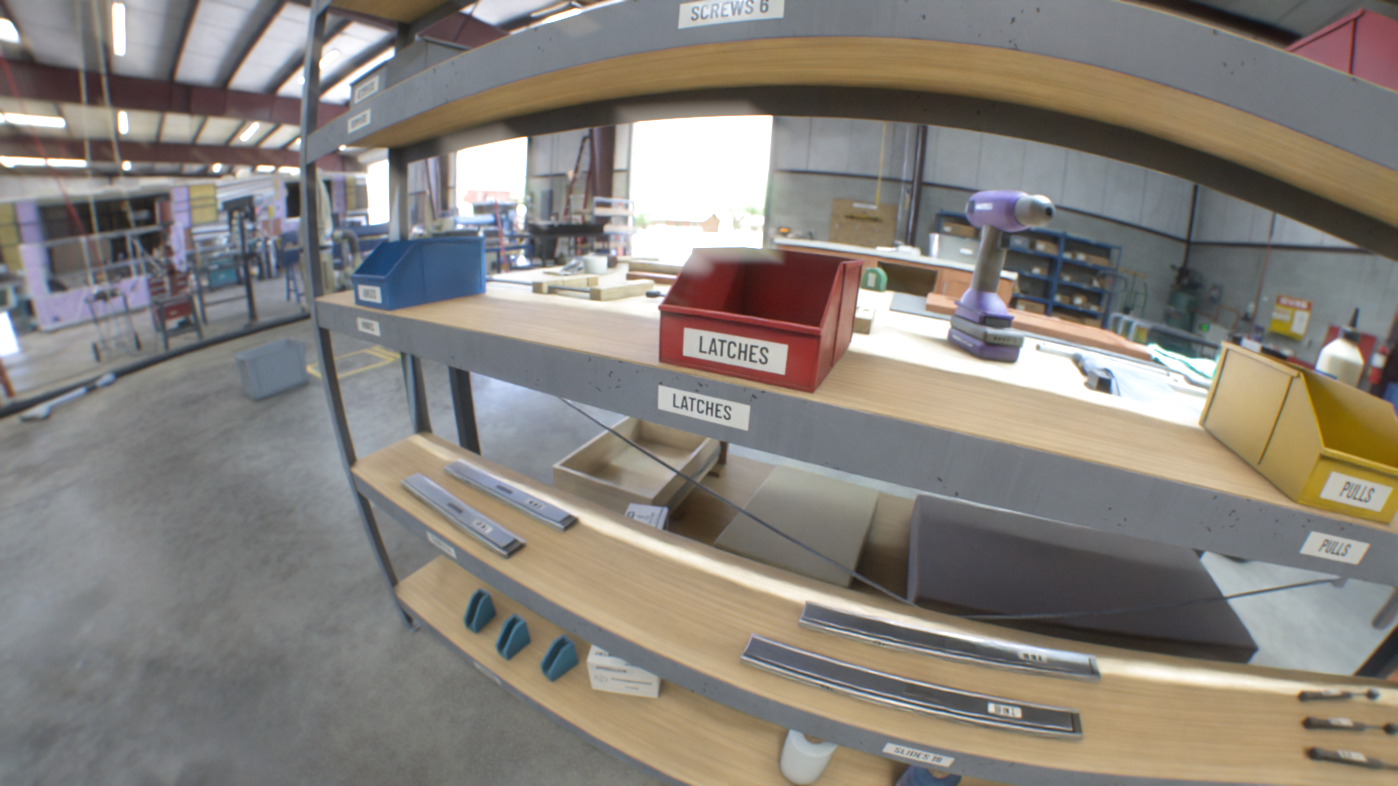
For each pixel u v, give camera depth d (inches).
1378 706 9.17
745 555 42.80
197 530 41.35
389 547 50.24
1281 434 8.98
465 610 37.61
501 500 31.08
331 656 32.99
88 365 92.24
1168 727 13.85
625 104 21.96
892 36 9.32
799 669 19.81
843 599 25.10
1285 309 141.36
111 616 23.45
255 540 44.00
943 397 14.53
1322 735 9.57
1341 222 9.05
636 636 21.63
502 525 28.74
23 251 111.39
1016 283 305.88
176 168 425.12
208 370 100.90
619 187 433.51
